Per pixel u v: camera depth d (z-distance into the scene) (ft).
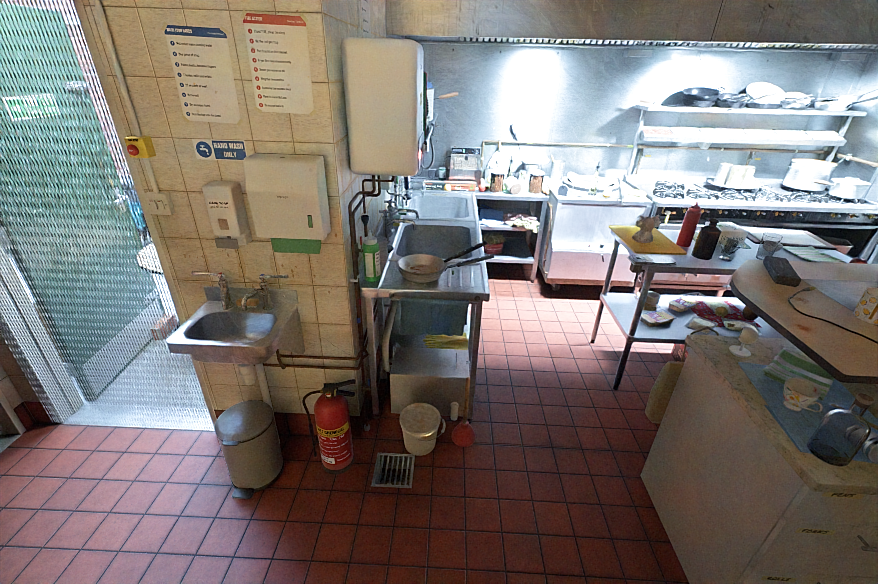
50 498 6.365
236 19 4.506
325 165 5.217
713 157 13.057
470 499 6.495
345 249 5.800
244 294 6.122
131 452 7.133
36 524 6.013
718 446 5.039
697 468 5.431
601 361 9.640
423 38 11.530
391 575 5.509
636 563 5.722
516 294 12.381
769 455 4.262
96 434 7.448
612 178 12.484
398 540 5.913
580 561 5.730
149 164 5.244
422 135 6.188
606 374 9.242
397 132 5.428
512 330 10.690
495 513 6.302
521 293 12.443
